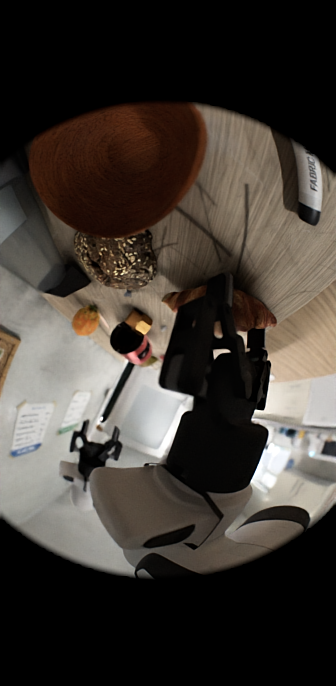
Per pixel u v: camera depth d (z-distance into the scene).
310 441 0.876
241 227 0.077
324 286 0.066
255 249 0.087
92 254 0.125
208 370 0.073
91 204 0.073
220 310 0.090
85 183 0.059
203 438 0.072
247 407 0.100
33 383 0.352
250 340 0.150
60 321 0.402
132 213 0.075
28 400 0.337
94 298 0.343
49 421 0.473
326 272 0.056
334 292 0.118
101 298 0.323
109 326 0.541
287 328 0.266
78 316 0.364
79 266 0.226
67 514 0.409
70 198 0.063
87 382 0.738
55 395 0.487
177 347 0.080
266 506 0.577
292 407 1.168
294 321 0.236
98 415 1.068
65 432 0.634
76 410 0.701
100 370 0.850
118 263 0.134
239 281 0.125
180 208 0.084
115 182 0.064
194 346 0.069
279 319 0.135
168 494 0.057
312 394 0.920
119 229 0.076
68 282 0.210
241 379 0.083
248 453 0.059
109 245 0.115
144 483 0.065
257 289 0.121
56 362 0.447
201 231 0.097
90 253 0.124
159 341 0.424
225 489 0.051
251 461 0.057
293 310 0.112
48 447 0.480
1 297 0.177
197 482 0.058
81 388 0.692
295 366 0.369
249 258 0.097
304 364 0.329
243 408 0.096
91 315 0.373
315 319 0.190
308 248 0.055
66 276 0.200
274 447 1.566
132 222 0.073
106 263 0.132
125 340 0.362
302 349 0.285
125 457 2.123
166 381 0.076
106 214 0.078
